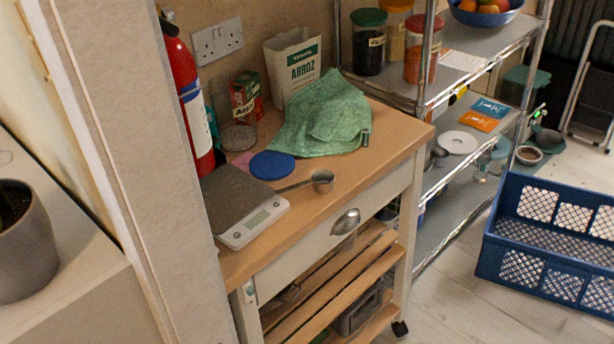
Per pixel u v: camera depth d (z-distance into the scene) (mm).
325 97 1403
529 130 2655
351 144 1258
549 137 2683
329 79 1416
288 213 1087
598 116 2753
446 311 1920
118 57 594
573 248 2121
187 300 870
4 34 741
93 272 795
